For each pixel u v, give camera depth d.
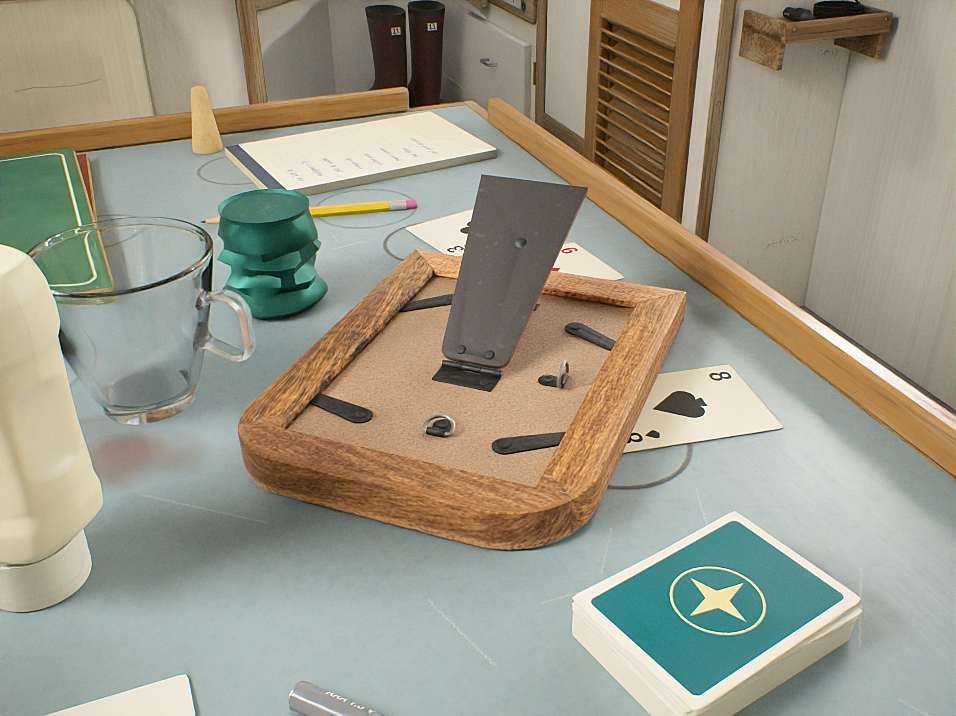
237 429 0.494
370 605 0.389
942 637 0.372
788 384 0.525
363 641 0.373
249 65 1.448
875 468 0.461
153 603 0.391
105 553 0.416
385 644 0.371
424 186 0.781
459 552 0.415
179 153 0.855
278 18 3.016
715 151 1.832
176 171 0.816
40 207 0.719
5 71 1.260
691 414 0.499
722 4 1.691
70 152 0.823
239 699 0.350
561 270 0.645
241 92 1.472
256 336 0.576
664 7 1.845
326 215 0.729
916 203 1.763
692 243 0.630
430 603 0.389
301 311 0.598
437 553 0.414
